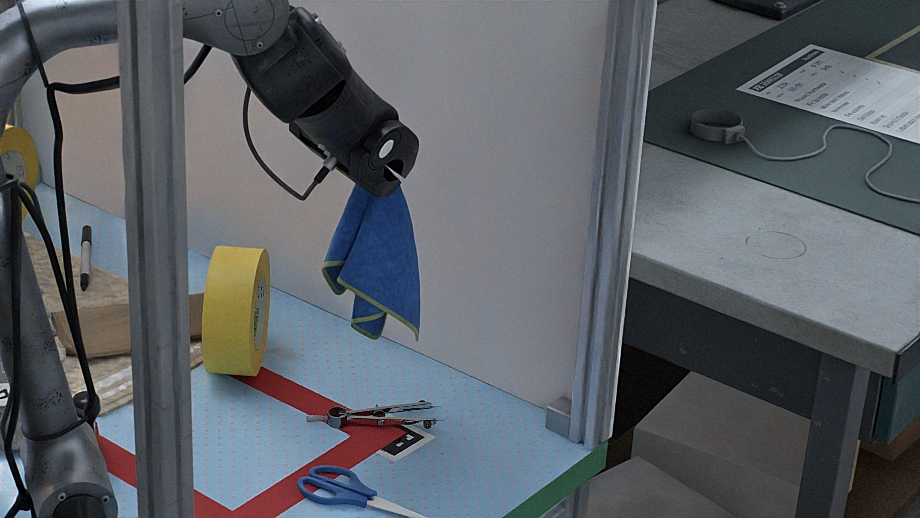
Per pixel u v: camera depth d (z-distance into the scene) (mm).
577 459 1794
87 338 1932
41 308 1432
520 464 1782
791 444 2654
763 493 2600
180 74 1161
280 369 1916
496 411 1864
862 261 1930
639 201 2033
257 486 1728
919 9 2636
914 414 1993
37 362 1441
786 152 2164
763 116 2257
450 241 1872
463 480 1753
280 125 1971
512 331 1862
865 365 1792
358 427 1825
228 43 1360
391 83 1847
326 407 1855
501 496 1733
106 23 1335
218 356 1840
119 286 2048
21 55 1316
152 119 1155
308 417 1820
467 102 1792
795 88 2341
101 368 1892
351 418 1823
